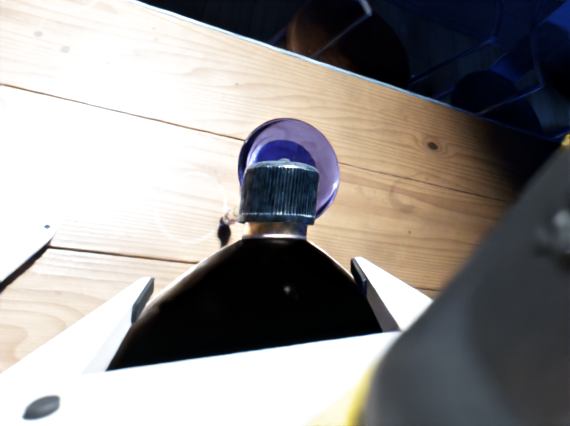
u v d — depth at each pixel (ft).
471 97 4.549
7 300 1.410
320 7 4.054
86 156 1.709
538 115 9.263
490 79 4.855
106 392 0.351
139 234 1.677
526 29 9.228
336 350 0.407
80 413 0.328
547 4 8.706
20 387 0.359
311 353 0.403
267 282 0.699
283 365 0.385
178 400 0.341
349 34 4.090
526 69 4.949
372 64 4.059
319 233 2.040
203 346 0.644
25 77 1.731
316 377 0.368
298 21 3.836
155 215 1.734
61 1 1.941
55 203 1.591
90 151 1.724
